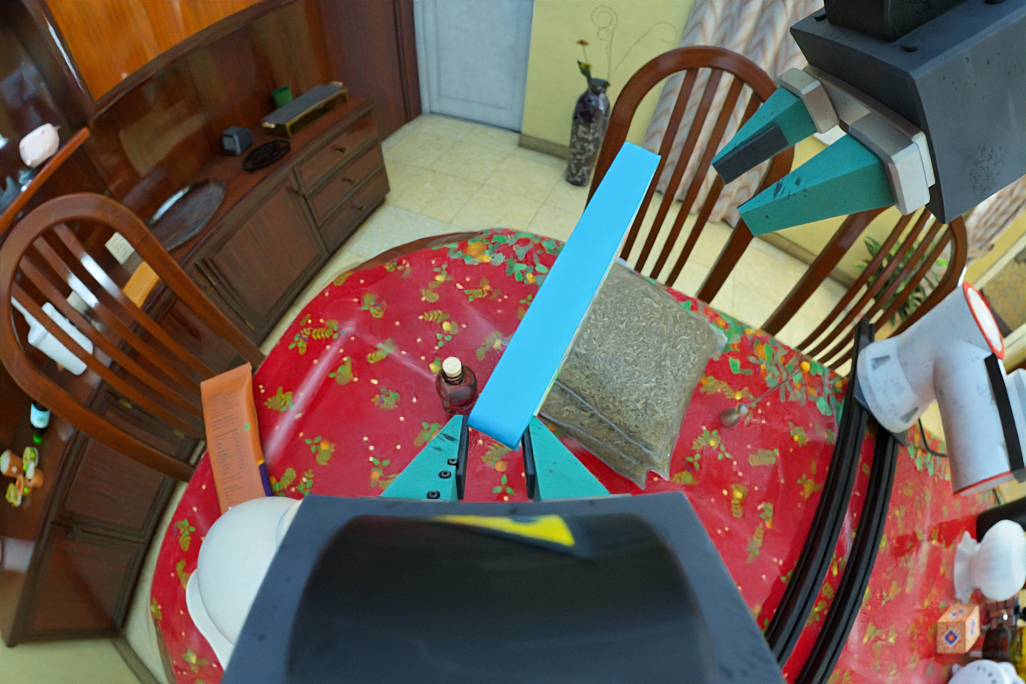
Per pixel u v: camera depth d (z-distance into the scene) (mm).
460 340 434
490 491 356
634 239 684
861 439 383
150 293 666
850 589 292
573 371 330
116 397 610
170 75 608
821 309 1585
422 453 108
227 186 870
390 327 433
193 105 765
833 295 1654
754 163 119
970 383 232
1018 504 246
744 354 463
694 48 407
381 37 1410
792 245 1697
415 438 374
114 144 545
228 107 910
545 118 1739
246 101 970
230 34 721
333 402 382
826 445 408
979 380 220
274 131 1011
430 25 1547
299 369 395
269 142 961
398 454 364
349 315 436
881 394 381
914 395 338
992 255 921
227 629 160
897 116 57
